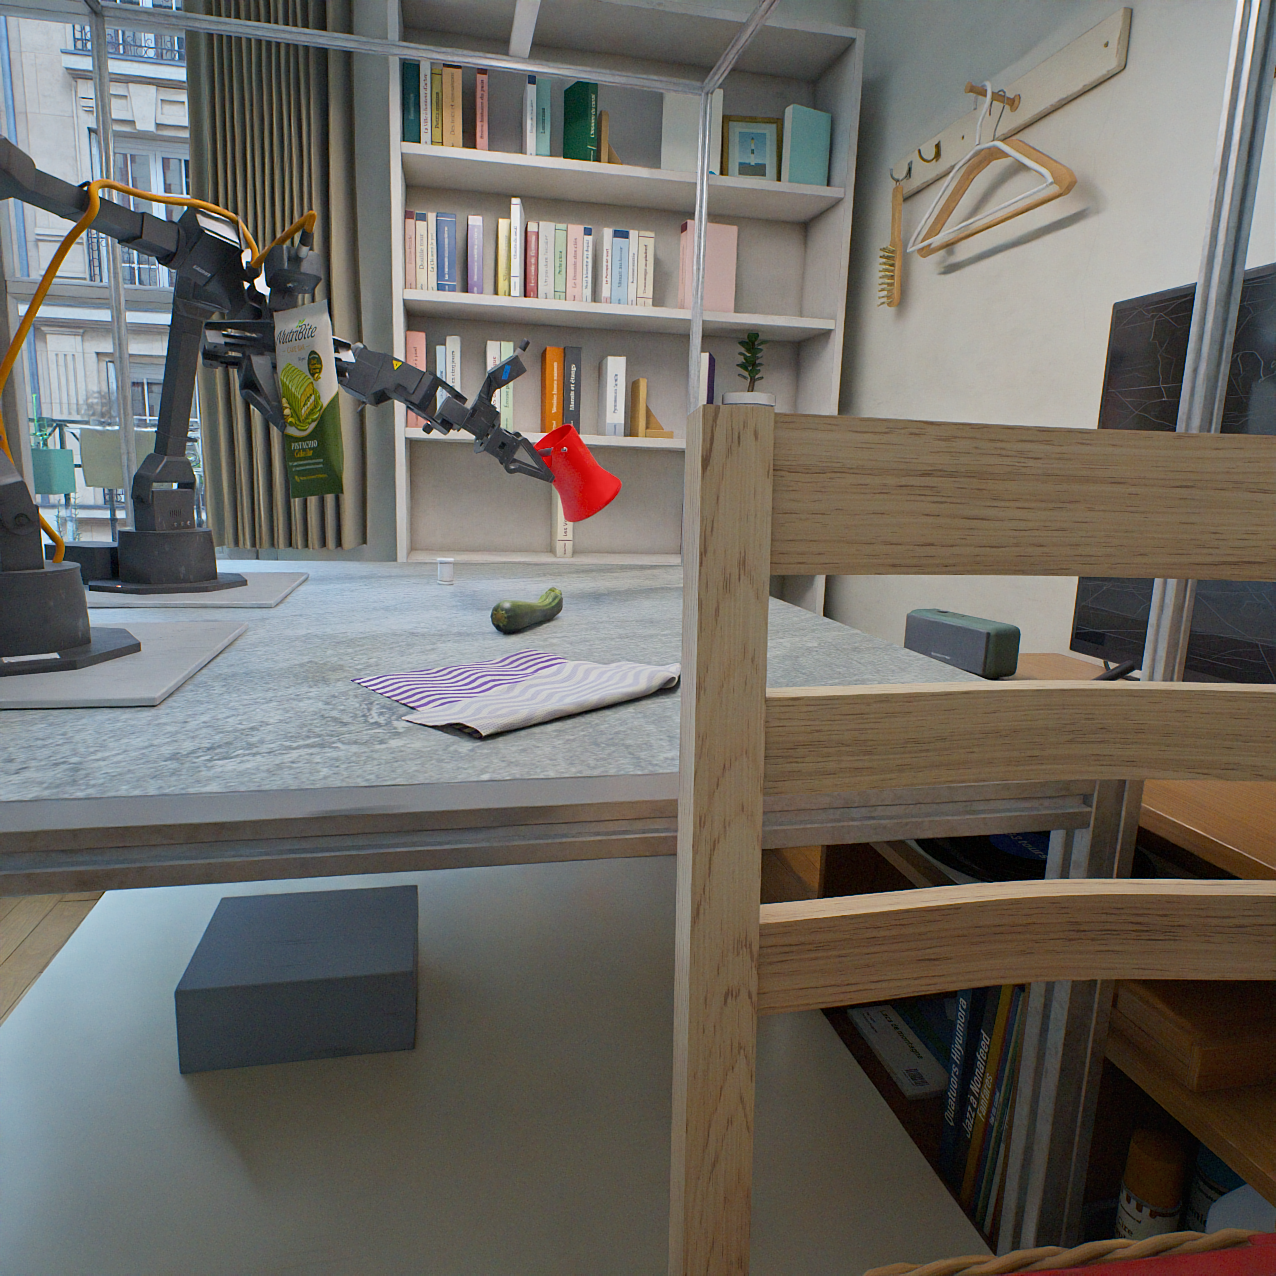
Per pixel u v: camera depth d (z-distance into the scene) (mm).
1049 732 460
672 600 1375
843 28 1885
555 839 581
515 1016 1116
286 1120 927
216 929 1103
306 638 980
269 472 1931
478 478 2122
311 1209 817
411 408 1200
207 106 1745
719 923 419
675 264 2120
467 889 1449
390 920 1139
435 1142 903
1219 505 461
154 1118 923
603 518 2201
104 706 682
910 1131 1166
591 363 2124
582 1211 825
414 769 567
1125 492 457
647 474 2202
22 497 766
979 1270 416
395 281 1802
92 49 1512
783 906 443
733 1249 435
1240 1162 649
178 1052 986
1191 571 467
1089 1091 722
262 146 1799
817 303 2103
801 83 2100
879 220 2005
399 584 1456
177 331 1213
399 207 1778
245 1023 995
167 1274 747
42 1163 860
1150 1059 749
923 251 1711
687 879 424
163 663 801
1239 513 462
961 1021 1054
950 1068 1078
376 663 868
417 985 1176
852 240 2140
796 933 431
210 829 530
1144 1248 429
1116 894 469
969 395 1661
